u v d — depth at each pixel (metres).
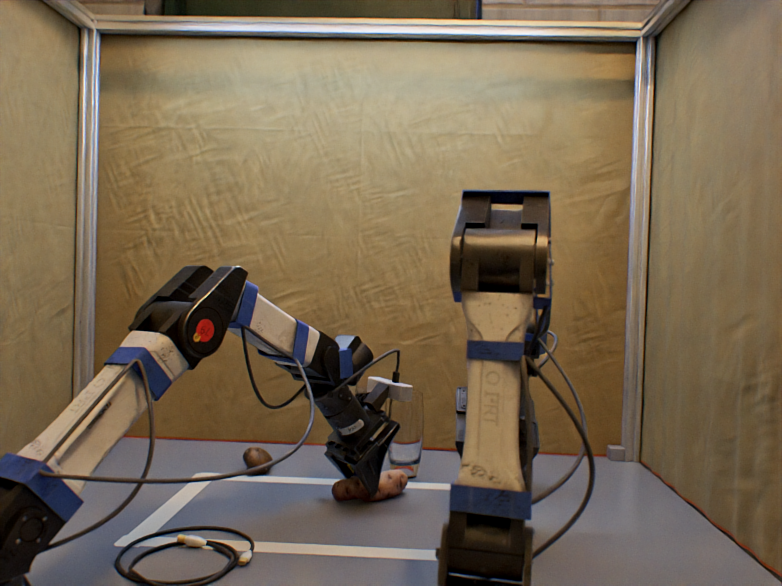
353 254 1.469
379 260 1.467
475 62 1.453
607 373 1.455
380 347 1.470
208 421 1.490
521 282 0.633
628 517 1.080
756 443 0.947
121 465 1.282
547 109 1.449
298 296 1.481
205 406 1.490
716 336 1.073
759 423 0.938
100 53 1.488
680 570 0.885
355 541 0.948
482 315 0.639
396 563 0.879
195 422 1.493
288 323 0.945
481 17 1.900
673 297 1.267
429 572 0.856
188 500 1.096
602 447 1.459
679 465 1.208
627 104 1.441
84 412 0.679
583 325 1.452
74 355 1.468
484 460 0.622
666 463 1.273
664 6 1.267
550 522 1.047
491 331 0.636
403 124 1.459
